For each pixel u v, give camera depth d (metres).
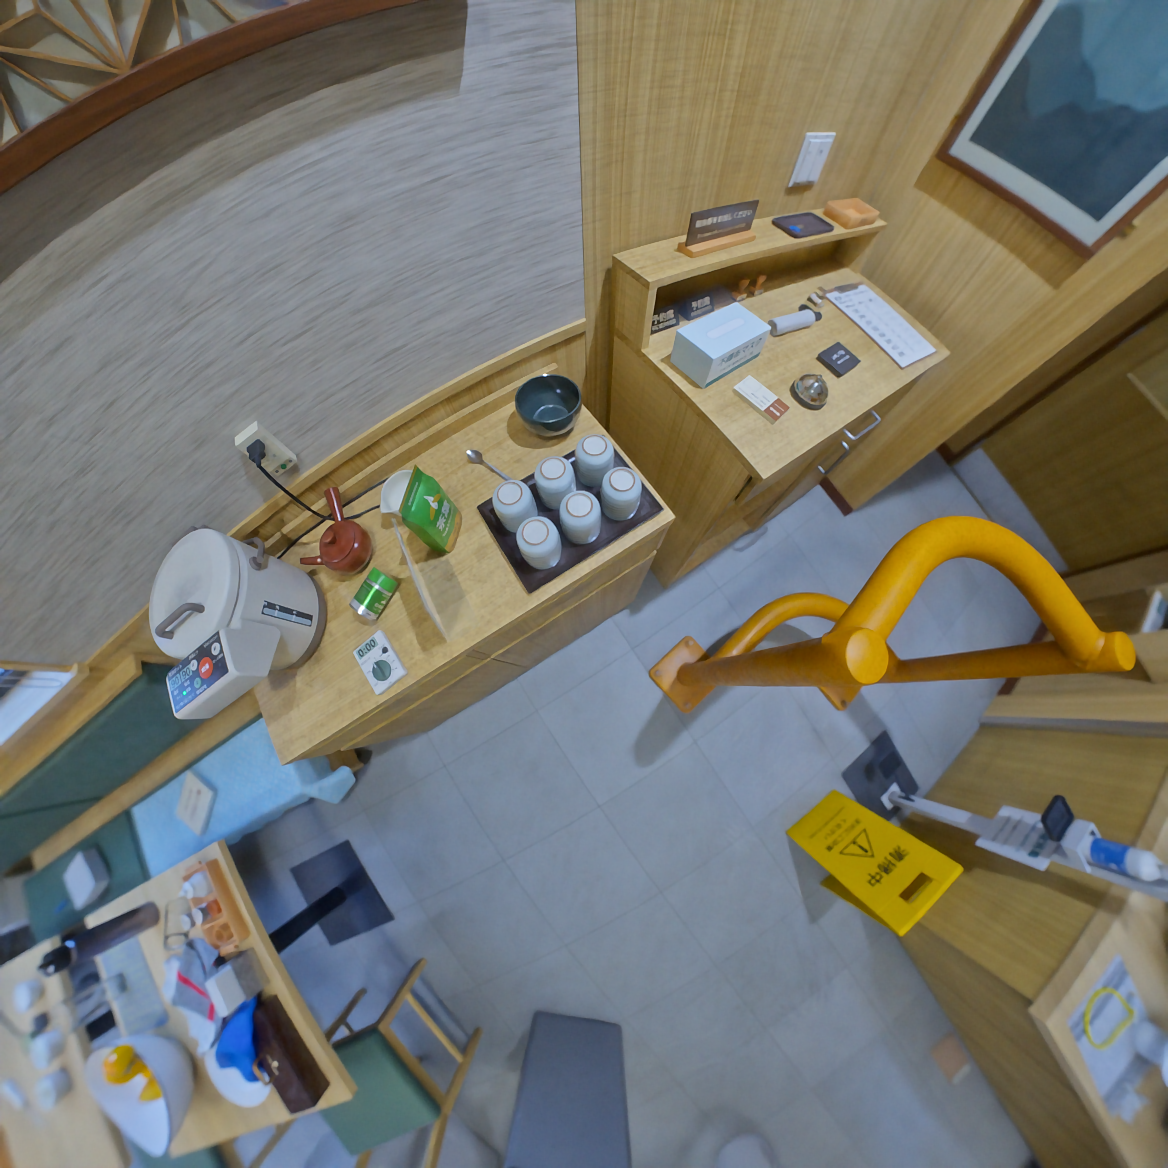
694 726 1.406
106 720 0.615
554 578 0.682
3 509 0.279
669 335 0.752
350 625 0.680
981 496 1.606
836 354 0.718
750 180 0.566
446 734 1.419
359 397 0.594
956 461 1.660
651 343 0.745
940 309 0.773
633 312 0.675
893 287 0.855
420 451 0.774
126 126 0.155
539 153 0.388
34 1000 0.453
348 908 1.180
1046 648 0.545
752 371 0.720
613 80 0.327
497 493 0.643
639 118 0.389
